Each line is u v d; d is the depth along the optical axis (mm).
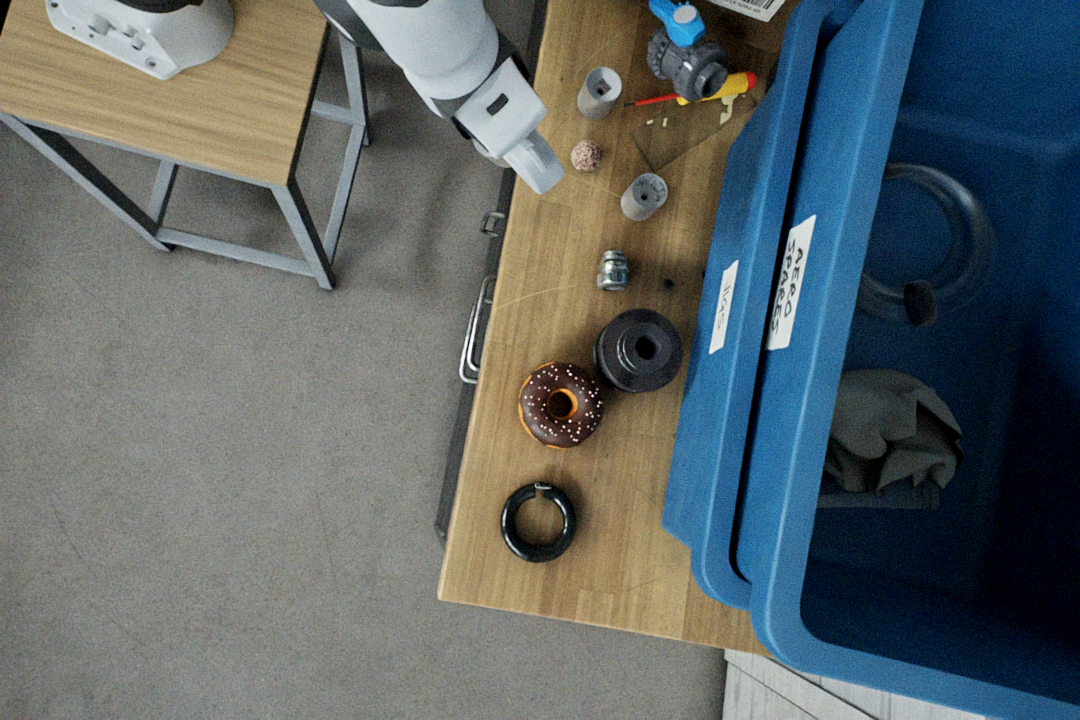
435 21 586
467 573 922
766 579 572
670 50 989
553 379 927
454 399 1846
